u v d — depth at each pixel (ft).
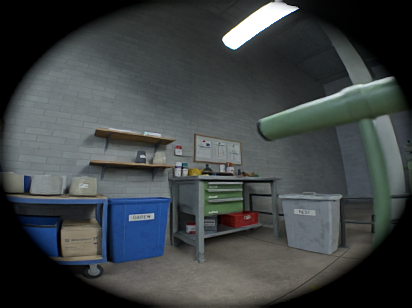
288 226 5.367
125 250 4.156
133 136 5.281
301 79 15.944
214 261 4.326
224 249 5.233
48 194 3.076
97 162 4.387
